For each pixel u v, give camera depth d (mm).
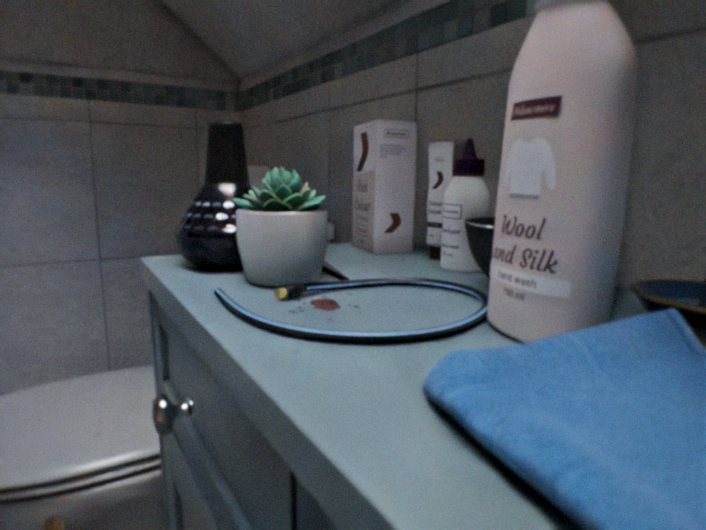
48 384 926
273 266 395
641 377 208
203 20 1094
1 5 971
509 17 511
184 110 1200
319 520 192
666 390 198
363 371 234
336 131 849
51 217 1082
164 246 1230
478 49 552
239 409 275
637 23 399
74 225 1110
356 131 630
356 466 156
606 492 119
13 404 834
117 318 1197
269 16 916
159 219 1212
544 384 191
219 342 273
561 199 248
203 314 326
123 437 742
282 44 979
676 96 378
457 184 479
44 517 674
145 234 1200
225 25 1052
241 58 1151
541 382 191
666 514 112
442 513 134
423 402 202
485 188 479
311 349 263
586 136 237
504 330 287
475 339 283
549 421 154
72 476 667
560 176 247
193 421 434
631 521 110
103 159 1120
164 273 459
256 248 393
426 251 624
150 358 1258
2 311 1059
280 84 1036
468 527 129
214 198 462
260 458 250
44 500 666
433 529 128
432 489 145
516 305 276
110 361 1204
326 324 308
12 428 753
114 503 712
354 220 654
